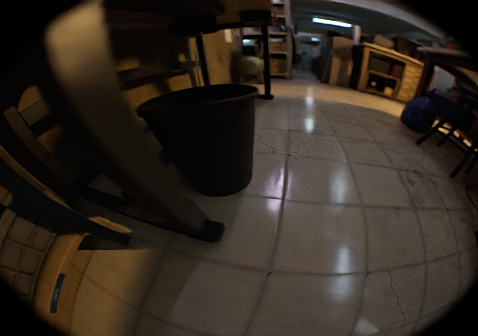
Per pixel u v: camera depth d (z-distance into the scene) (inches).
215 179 11.81
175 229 10.35
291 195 14.16
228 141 8.93
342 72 62.69
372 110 35.02
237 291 7.79
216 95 11.75
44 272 2.97
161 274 8.71
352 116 29.42
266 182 15.61
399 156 17.64
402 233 9.13
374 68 47.87
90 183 17.12
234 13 13.01
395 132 24.01
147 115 6.59
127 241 10.60
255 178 16.12
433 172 14.22
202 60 29.47
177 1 4.88
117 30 8.63
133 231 11.71
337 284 7.23
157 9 5.78
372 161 17.07
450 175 12.78
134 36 12.32
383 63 42.28
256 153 19.35
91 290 6.00
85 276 7.06
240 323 5.51
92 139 2.44
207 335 4.46
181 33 14.67
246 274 8.88
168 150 9.60
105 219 12.59
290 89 51.74
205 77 35.00
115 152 3.09
